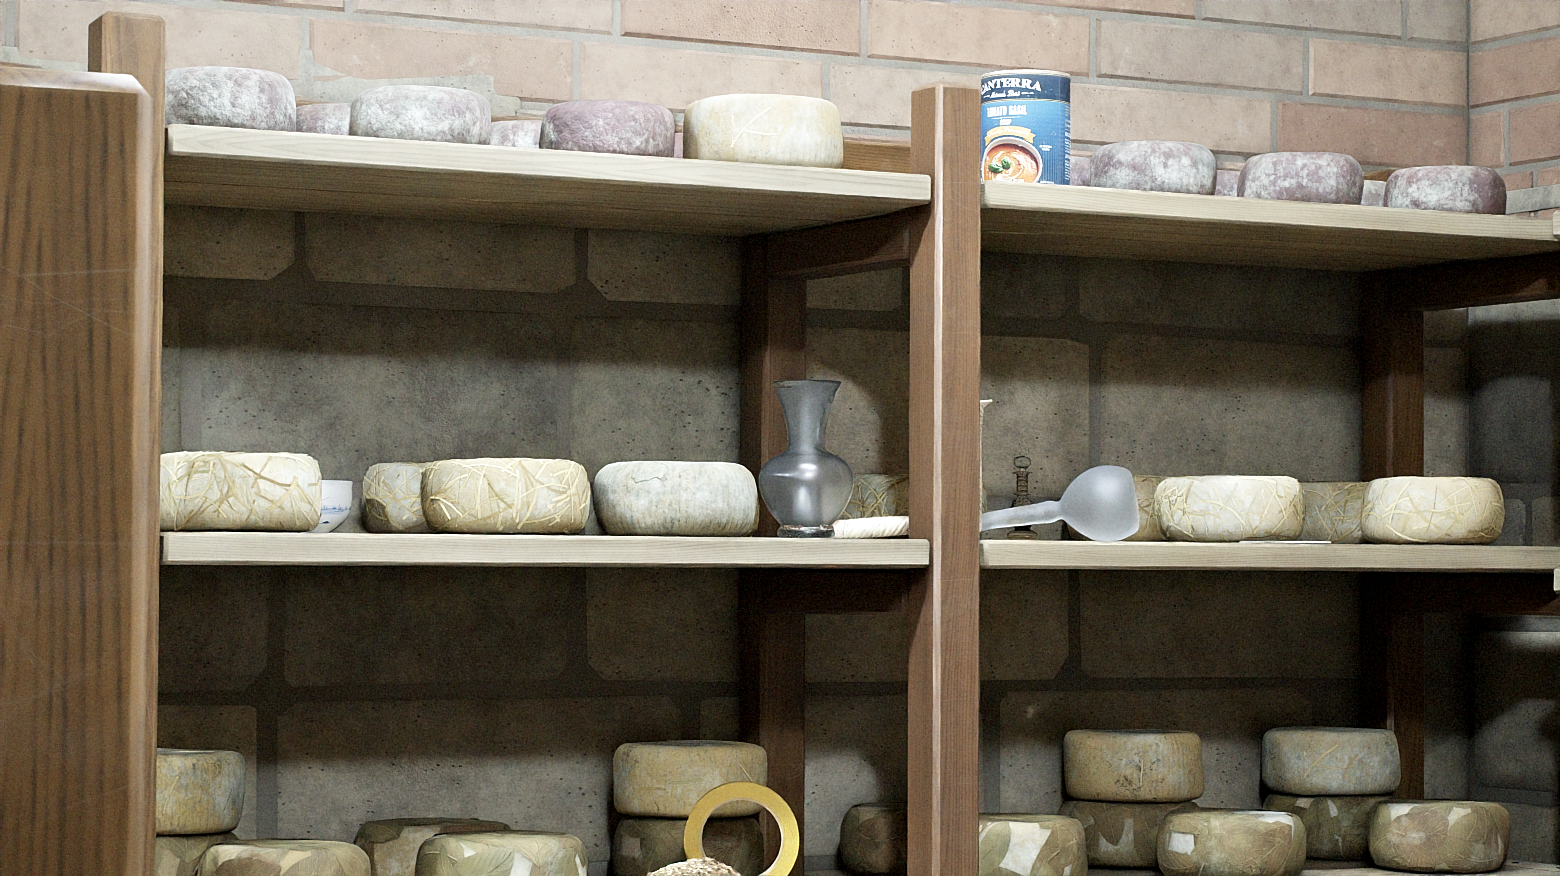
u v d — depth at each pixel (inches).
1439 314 159.17
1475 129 159.96
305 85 133.15
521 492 122.37
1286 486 138.65
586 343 138.52
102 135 32.60
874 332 144.85
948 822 127.74
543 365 137.62
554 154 120.99
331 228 133.43
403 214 133.17
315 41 133.43
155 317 113.94
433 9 135.82
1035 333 148.85
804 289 140.77
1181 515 138.52
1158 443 151.46
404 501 128.27
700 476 125.12
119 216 32.64
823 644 143.25
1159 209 133.15
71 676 32.32
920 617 128.69
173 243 130.42
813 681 143.11
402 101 121.60
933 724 127.75
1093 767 143.78
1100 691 149.79
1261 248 145.32
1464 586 150.01
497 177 120.45
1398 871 143.78
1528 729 155.74
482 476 122.34
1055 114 132.45
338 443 133.36
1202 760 152.11
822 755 143.04
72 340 32.42
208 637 130.61
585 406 138.41
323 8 133.69
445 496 123.04
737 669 141.33
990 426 147.36
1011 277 148.13
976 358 128.98
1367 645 155.77
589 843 137.94
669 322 140.31
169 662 129.86
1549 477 154.93
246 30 132.10
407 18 135.39
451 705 135.31
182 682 130.10
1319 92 156.30
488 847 122.13
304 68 133.16
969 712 128.36
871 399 144.61
